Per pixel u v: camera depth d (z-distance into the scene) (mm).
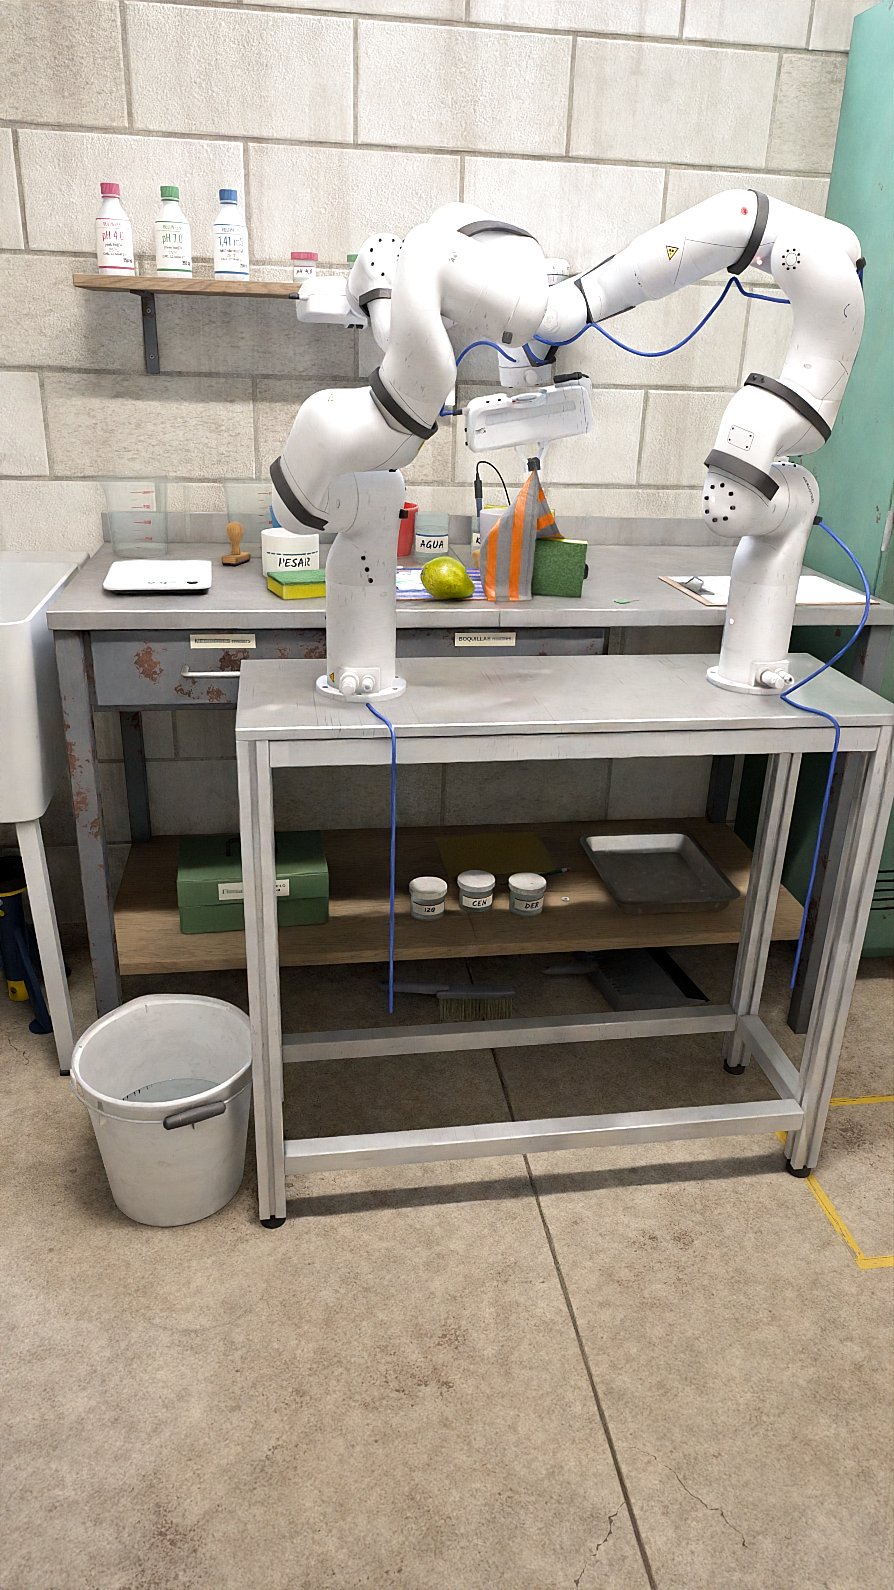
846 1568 1211
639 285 1511
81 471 2097
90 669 1679
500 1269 1587
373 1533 1230
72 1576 1177
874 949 2305
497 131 1977
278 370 2080
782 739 1453
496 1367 1435
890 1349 1481
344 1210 1684
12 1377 1398
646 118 2007
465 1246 1625
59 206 1920
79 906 2459
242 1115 1642
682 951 2443
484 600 1766
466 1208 1696
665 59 1974
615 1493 1282
